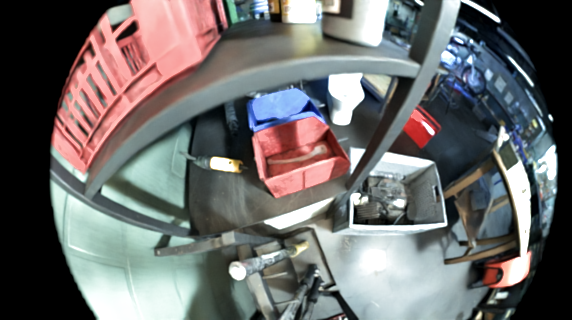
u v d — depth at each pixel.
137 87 0.057
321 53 0.082
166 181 0.432
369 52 0.091
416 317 0.507
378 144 0.230
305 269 0.807
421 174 0.803
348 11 0.071
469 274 0.536
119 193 0.180
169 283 0.238
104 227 0.093
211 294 0.402
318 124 0.435
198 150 0.524
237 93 0.083
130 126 0.065
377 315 0.598
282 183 0.354
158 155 0.406
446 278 0.615
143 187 0.293
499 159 0.250
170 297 0.204
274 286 0.755
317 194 0.430
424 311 0.515
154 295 0.152
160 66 0.057
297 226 0.856
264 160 0.426
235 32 0.200
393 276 0.735
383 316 0.585
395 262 0.784
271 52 0.087
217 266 0.565
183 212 0.492
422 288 0.636
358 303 0.670
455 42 0.873
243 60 0.083
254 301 0.693
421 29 0.065
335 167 0.382
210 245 0.278
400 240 0.856
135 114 0.074
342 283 0.754
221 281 0.525
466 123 1.555
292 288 0.750
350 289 0.728
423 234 0.851
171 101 0.067
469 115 1.729
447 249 0.745
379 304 0.643
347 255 0.844
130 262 0.137
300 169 0.323
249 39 0.127
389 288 0.695
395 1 2.301
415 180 0.869
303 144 0.498
